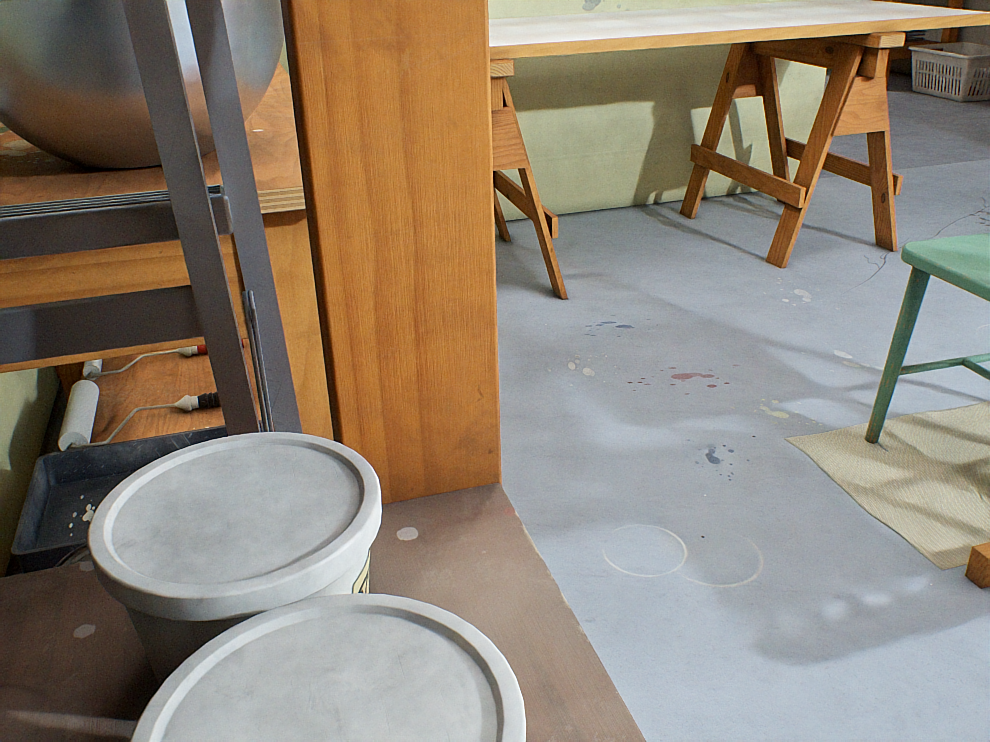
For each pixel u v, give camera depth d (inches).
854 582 62.13
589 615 59.94
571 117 135.81
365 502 14.38
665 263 120.37
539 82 132.19
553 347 97.70
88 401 71.82
